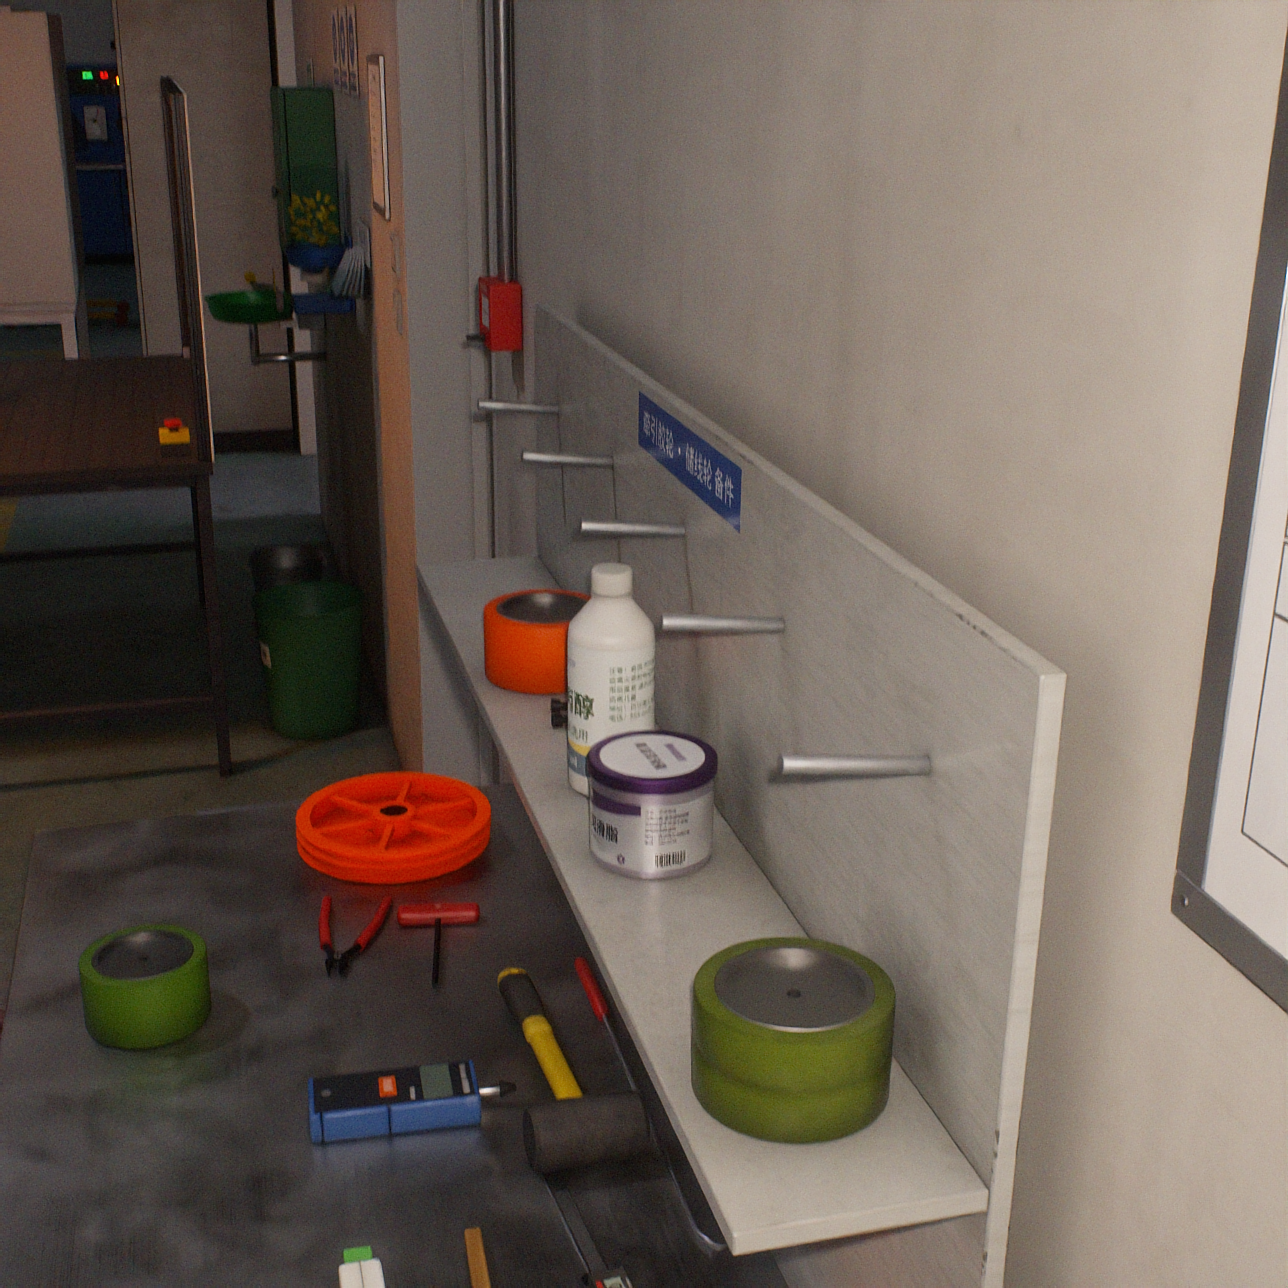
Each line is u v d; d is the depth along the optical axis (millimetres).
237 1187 1412
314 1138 1464
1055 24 863
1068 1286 958
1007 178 926
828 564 1099
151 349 7212
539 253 2151
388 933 1813
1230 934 747
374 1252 1339
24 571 5801
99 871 1939
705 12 1417
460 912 1826
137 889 1900
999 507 966
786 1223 903
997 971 901
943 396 1026
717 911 1223
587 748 1385
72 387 4744
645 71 1609
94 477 3881
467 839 1955
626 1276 1294
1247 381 703
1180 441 783
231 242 7152
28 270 6693
